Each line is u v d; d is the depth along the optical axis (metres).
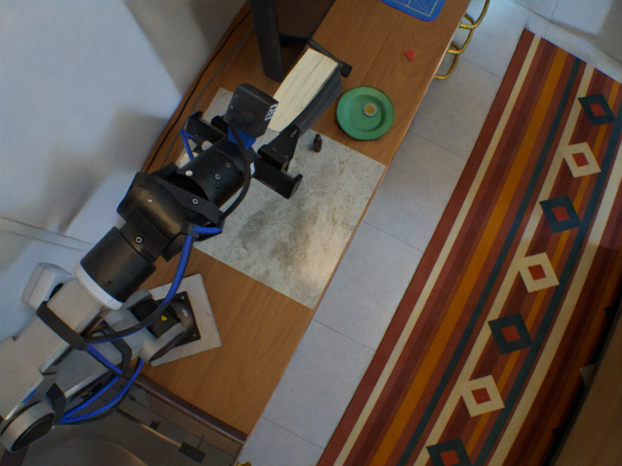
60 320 0.393
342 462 1.311
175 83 0.827
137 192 0.406
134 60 0.668
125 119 0.729
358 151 0.860
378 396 1.336
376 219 1.411
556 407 1.324
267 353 0.812
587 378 1.334
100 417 0.558
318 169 0.855
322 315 1.374
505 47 1.488
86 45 0.548
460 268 1.385
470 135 1.445
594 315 1.360
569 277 1.378
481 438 1.315
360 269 1.391
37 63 0.482
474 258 1.388
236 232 0.840
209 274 0.832
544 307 1.366
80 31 0.523
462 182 1.420
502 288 1.375
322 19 0.839
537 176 1.422
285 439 1.325
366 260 1.394
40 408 0.403
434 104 1.460
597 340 1.350
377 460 1.310
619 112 1.452
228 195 0.478
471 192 1.416
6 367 0.382
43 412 0.402
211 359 0.811
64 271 0.715
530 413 1.323
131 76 0.683
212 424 0.739
